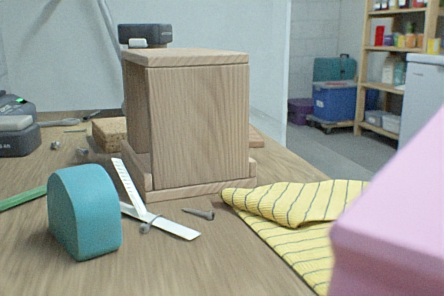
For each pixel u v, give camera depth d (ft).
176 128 1.371
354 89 14.426
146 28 2.403
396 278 0.360
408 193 0.401
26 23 5.163
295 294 0.921
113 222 1.067
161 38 2.458
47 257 1.091
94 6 5.260
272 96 6.005
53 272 1.024
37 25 5.191
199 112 1.383
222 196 1.344
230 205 1.351
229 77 1.388
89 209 1.027
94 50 5.386
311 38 17.223
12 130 1.940
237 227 1.227
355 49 16.269
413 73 10.304
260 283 0.961
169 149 1.380
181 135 1.382
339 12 17.168
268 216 1.226
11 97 2.601
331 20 17.192
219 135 1.427
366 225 0.370
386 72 13.632
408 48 11.769
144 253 1.097
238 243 1.137
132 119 1.776
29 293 0.946
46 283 0.981
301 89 17.678
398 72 13.051
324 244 1.102
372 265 0.368
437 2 10.662
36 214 1.345
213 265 1.035
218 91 1.387
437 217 0.365
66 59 5.350
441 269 0.325
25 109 2.536
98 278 0.994
